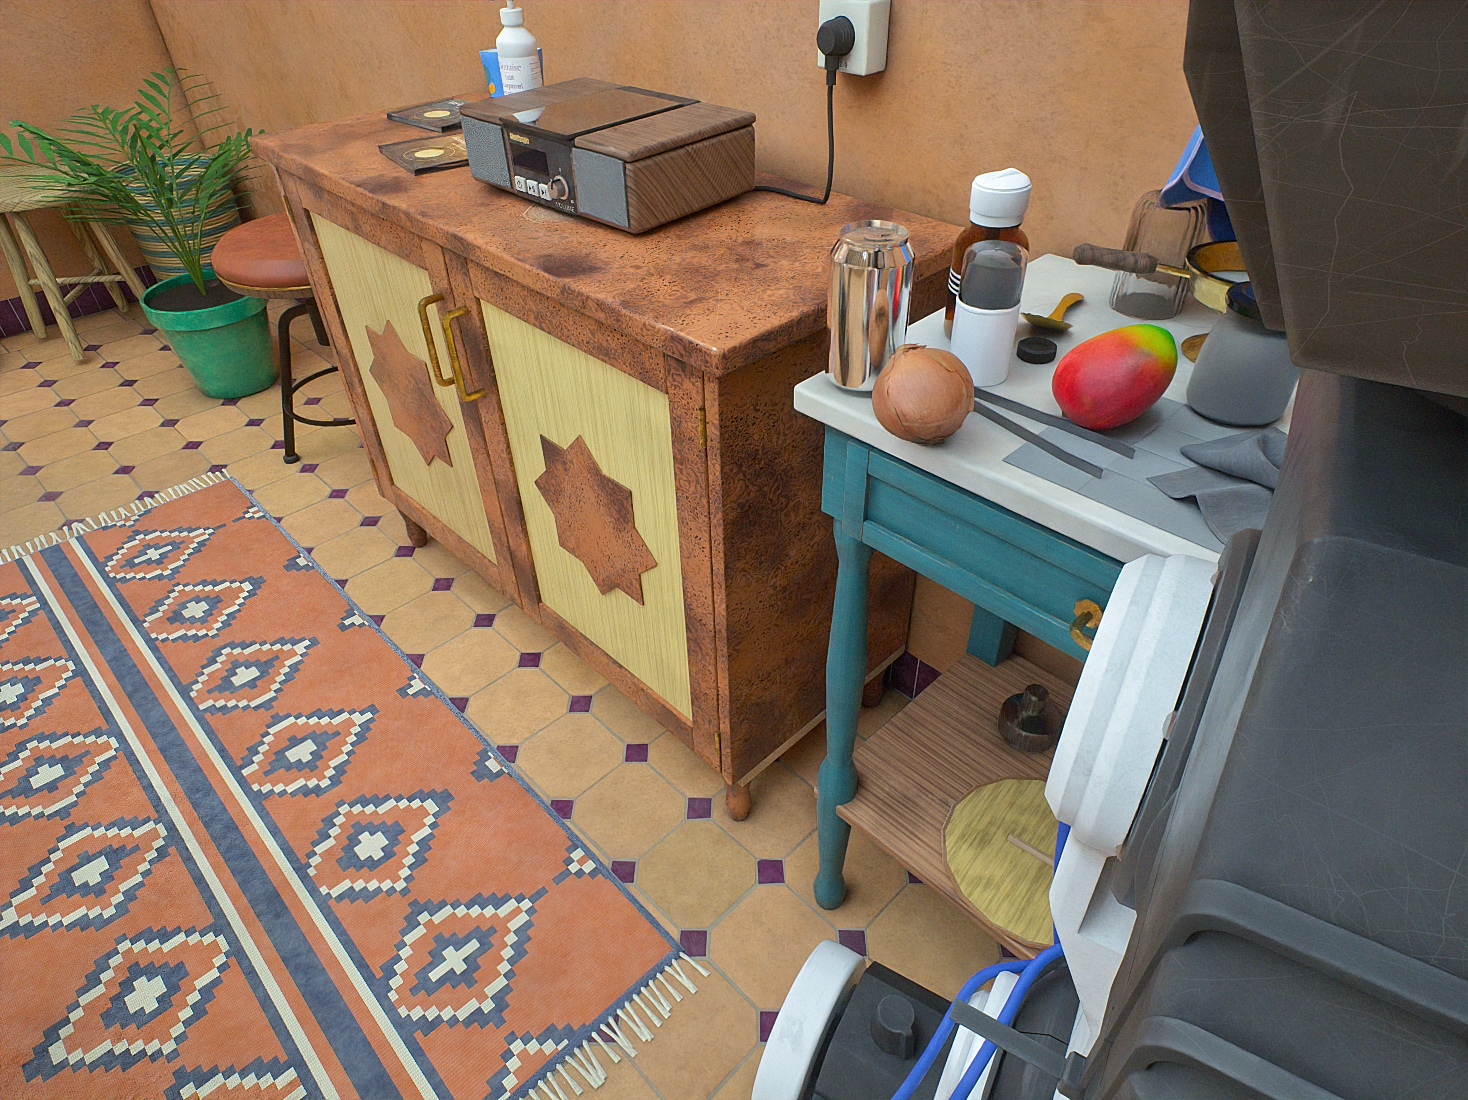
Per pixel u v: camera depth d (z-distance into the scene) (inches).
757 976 47.08
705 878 51.41
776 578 43.86
